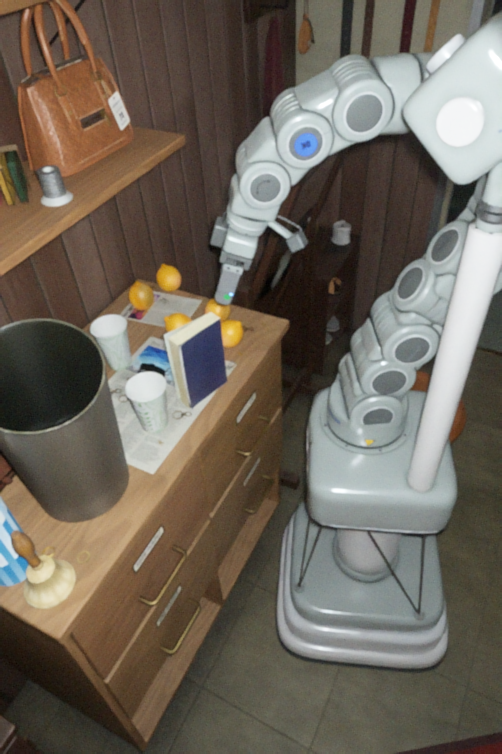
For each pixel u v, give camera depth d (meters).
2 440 0.794
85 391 1.010
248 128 1.844
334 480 1.097
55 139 0.968
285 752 1.481
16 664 1.479
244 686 1.598
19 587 0.912
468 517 1.944
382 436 1.114
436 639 1.502
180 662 1.557
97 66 1.018
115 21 1.202
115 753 1.500
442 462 1.114
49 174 0.923
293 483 2.026
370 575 1.513
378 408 1.060
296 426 2.275
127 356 1.255
